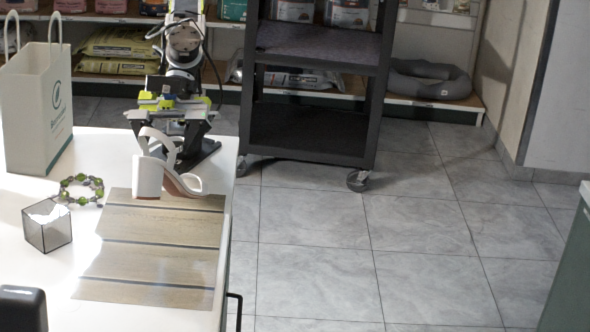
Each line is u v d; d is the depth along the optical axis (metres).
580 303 1.998
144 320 1.361
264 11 3.839
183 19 1.481
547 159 3.885
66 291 1.414
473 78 4.825
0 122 1.721
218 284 1.473
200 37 1.383
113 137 1.997
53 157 1.828
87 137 1.987
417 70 4.661
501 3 4.250
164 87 1.351
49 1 4.504
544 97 3.696
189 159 1.894
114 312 1.373
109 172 1.829
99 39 4.387
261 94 4.081
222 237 1.618
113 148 1.941
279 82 4.391
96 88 4.470
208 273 1.501
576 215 2.083
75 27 4.677
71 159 1.874
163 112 1.434
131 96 4.495
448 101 4.480
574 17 3.458
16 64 1.781
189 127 1.401
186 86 1.437
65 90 1.856
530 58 3.745
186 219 1.669
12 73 1.764
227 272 1.600
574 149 3.847
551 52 3.565
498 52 4.300
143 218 1.659
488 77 4.491
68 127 1.923
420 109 4.494
